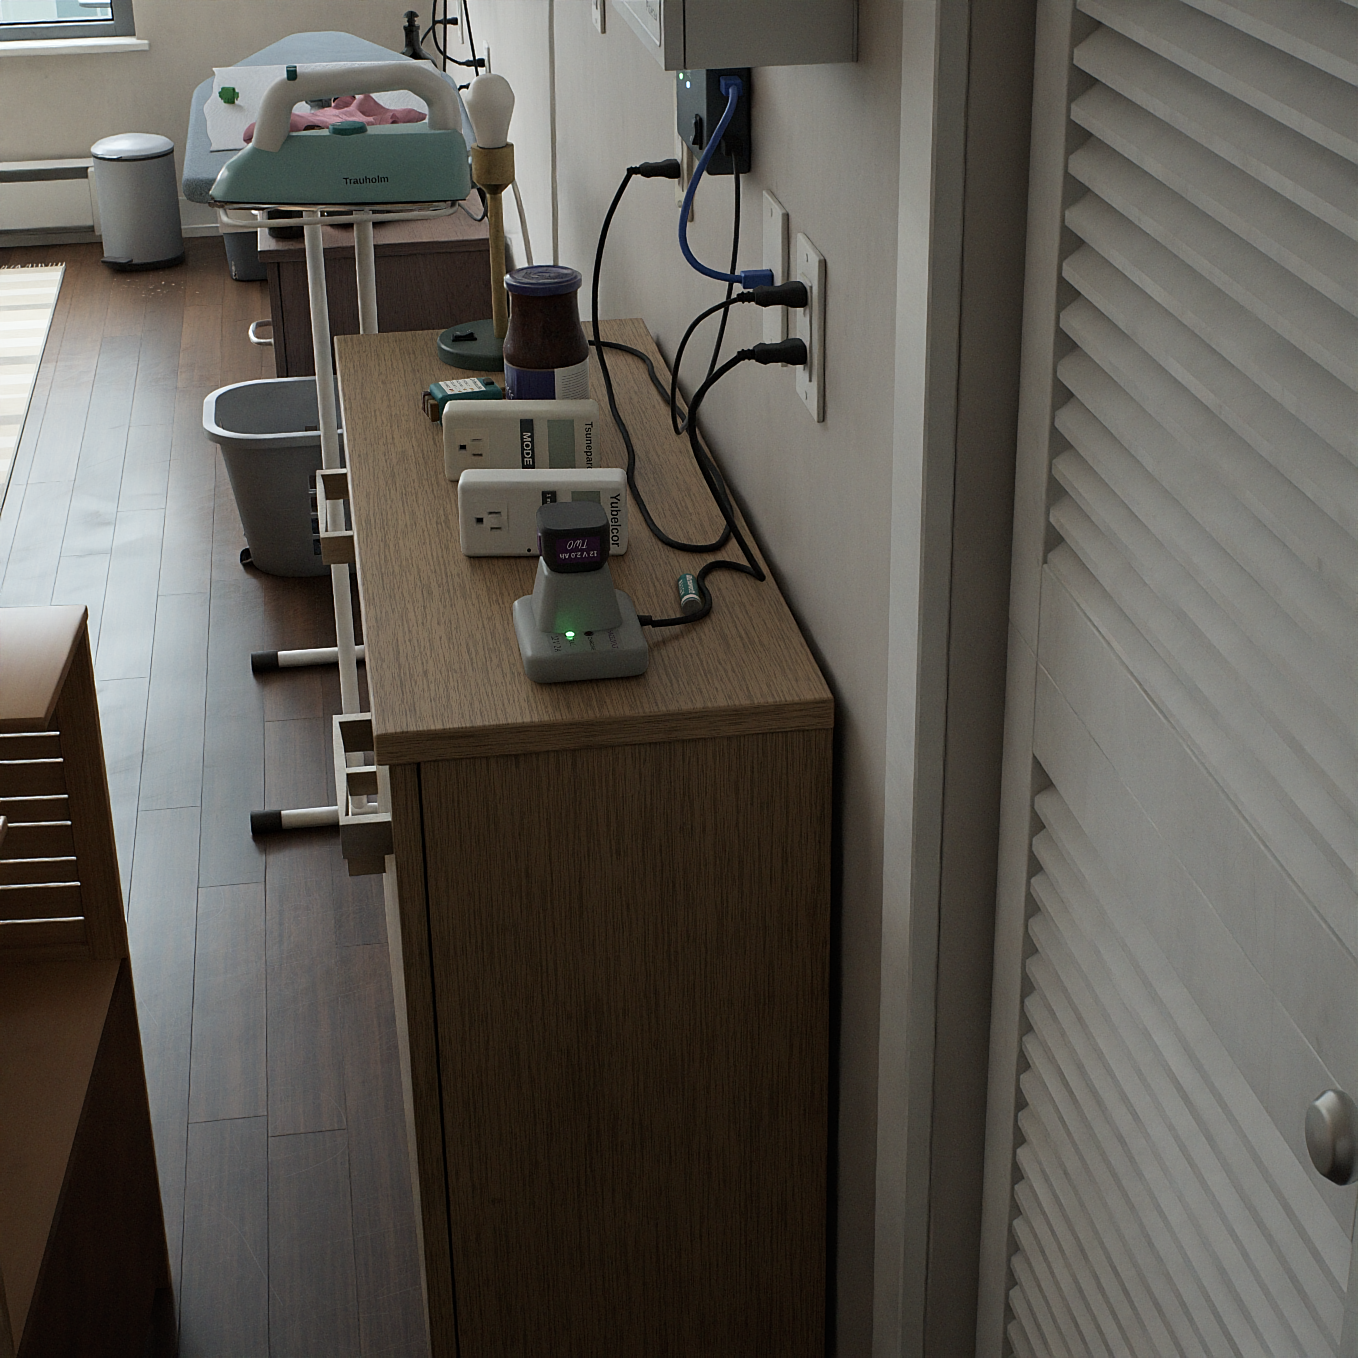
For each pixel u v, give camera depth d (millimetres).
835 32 1460
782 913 1712
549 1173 1773
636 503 1979
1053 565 1266
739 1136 1786
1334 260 900
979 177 1252
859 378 1535
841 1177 1812
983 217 1261
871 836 1610
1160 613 1125
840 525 1629
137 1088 2204
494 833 1650
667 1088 1758
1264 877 998
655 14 1471
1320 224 926
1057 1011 1329
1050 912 1324
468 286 4110
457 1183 1764
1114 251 1130
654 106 2328
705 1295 1842
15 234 5854
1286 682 989
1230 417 1002
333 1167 2504
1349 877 919
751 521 1974
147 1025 2751
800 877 1702
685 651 1713
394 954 2144
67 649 1977
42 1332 1763
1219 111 1006
